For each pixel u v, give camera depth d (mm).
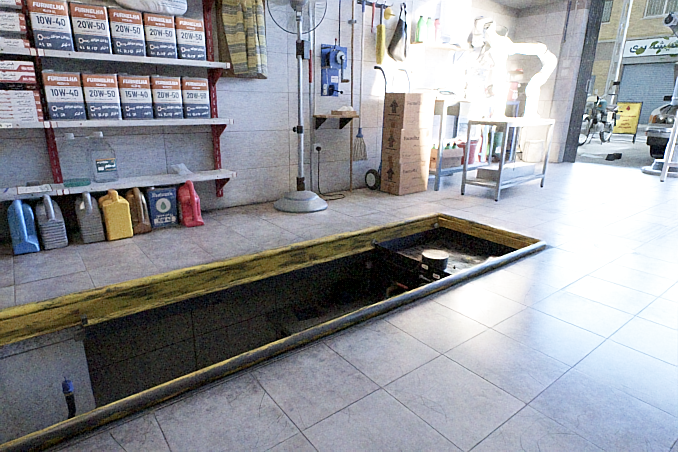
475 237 2747
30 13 2106
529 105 3934
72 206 2550
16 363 1571
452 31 4237
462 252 2704
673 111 6459
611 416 1111
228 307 2456
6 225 2372
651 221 3010
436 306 1698
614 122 9340
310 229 2689
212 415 1092
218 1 2713
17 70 2065
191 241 2424
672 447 1015
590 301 1762
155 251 2256
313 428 1053
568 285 1919
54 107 2236
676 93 4858
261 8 2789
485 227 2703
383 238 2685
